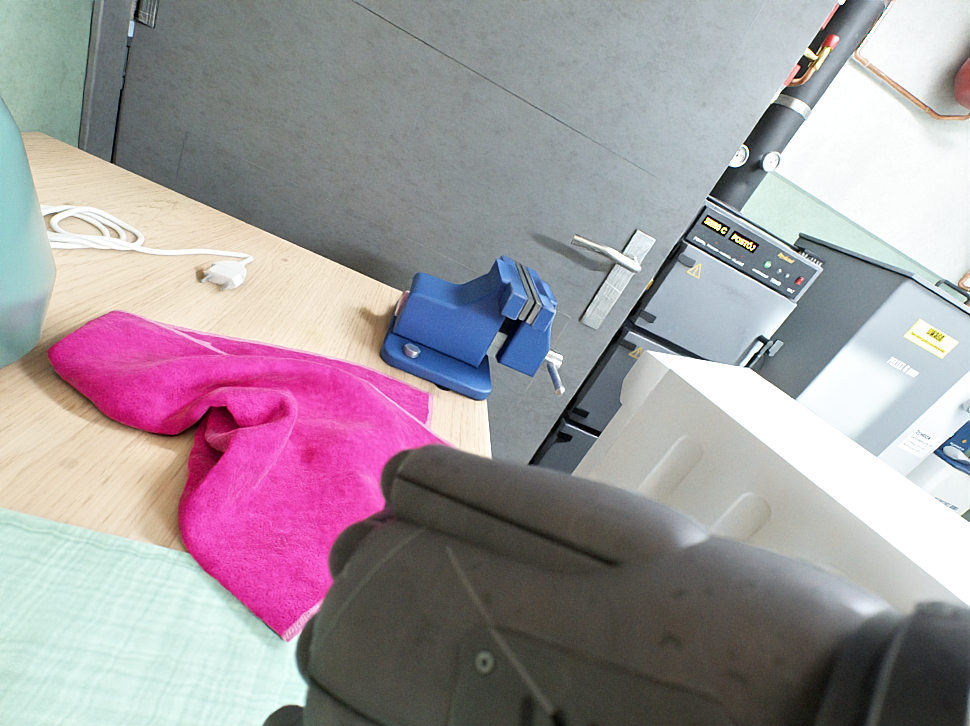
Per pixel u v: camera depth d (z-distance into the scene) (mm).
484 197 768
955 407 2025
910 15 1821
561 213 781
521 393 932
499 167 748
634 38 673
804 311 1874
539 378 919
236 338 419
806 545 804
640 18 663
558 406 949
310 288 570
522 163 746
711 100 711
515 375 914
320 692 93
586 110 713
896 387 1744
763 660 62
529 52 679
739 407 989
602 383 1642
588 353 897
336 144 730
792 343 1868
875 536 740
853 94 1938
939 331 1642
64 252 411
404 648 84
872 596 68
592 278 831
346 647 91
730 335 1578
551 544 83
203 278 463
